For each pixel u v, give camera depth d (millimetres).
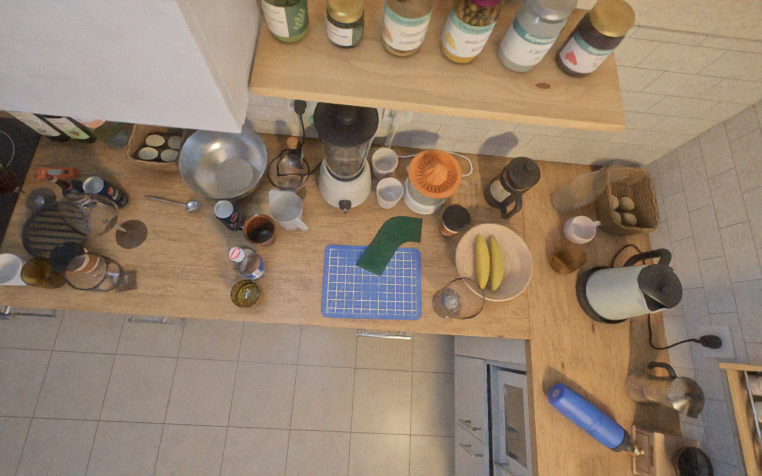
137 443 1686
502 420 1343
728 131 980
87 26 389
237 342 1846
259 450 1720
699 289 1025
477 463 1424
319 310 1052
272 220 1012
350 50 625
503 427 1330
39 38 410
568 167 1260
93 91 499
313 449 1741
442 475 1757
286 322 1034
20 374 1723
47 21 386
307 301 1056
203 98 499
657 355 1100
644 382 1011
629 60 808
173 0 352
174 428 1715
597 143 1136
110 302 1009
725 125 990
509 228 1176
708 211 1017
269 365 1829
